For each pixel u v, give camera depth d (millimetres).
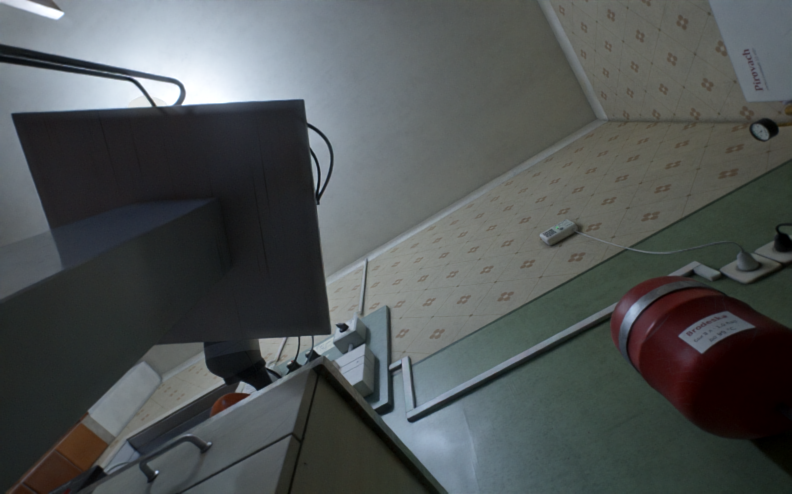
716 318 613
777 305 821
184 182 515
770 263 907
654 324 677
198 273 453
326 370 642
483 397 1054
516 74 2410
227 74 2343
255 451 509
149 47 2281
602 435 788
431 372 1271
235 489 461
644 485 674
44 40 2248
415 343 1474
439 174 2579
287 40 2301
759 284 887
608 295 1126
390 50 2341
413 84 2404
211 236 492
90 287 289
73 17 2219
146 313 352
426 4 2274
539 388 977
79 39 2254
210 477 518
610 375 897
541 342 1091
